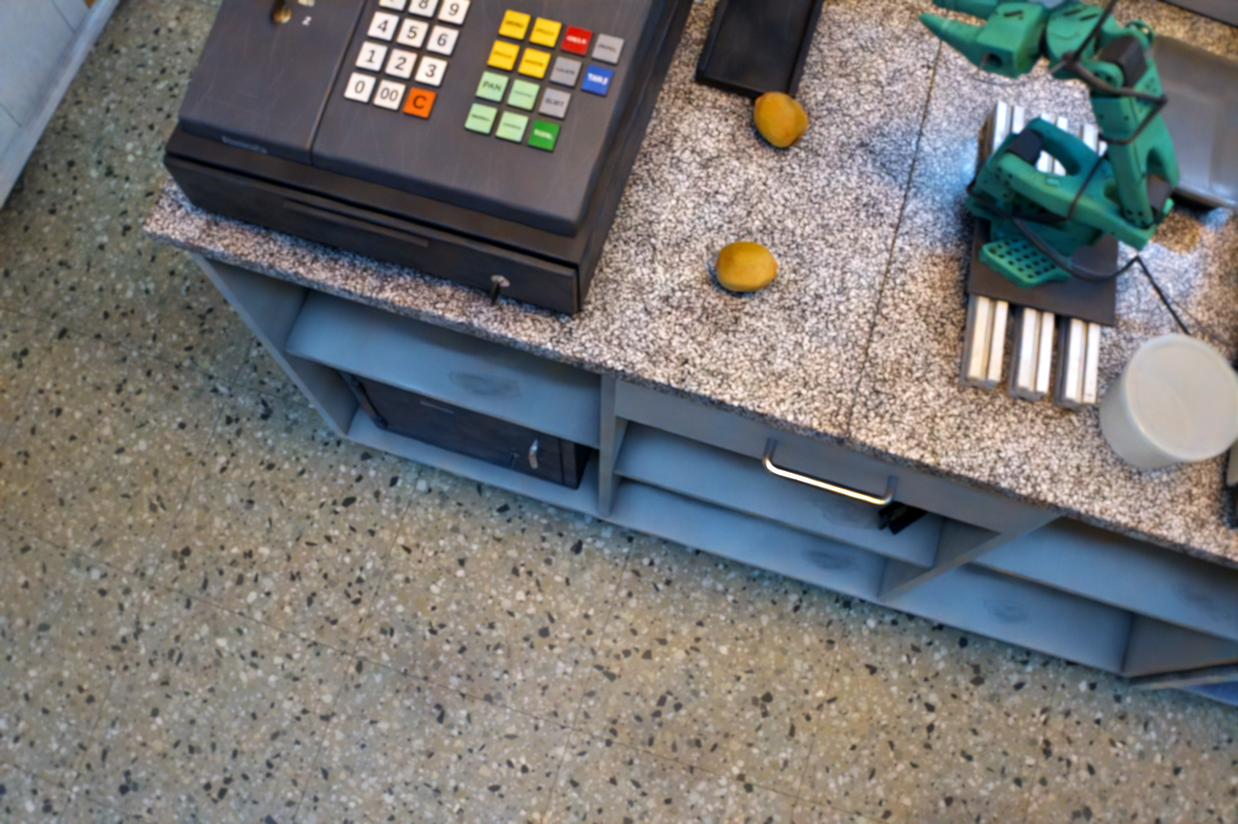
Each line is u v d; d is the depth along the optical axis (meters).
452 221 0.882
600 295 0.978
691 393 0.958
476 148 0.868
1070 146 0.840
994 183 0.878
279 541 1.829
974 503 1.033
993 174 0.869
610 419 1.211
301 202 0.893
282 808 1.696
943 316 0.980
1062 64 0.706
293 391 1.910
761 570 1.832
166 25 2.148
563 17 0.873
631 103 0.919
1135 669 1.627
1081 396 0.932
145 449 1.873
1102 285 0.953
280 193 0.892
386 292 0.975
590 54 0.869
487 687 1.765
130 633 1.774
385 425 1.702
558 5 0.874
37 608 1.782
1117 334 0.979
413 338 1.392
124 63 2.119
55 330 1.938
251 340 1.938
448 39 0.871
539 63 0.865
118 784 1.698
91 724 1.726
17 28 1.924
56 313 1.948
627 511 1.736
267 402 1.903
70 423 1.884
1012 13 0.736
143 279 1.971
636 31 0.869
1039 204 0.846
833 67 1.059
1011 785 1.729
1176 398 0.960
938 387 0.959
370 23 0.882
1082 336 0.950
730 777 1.728
